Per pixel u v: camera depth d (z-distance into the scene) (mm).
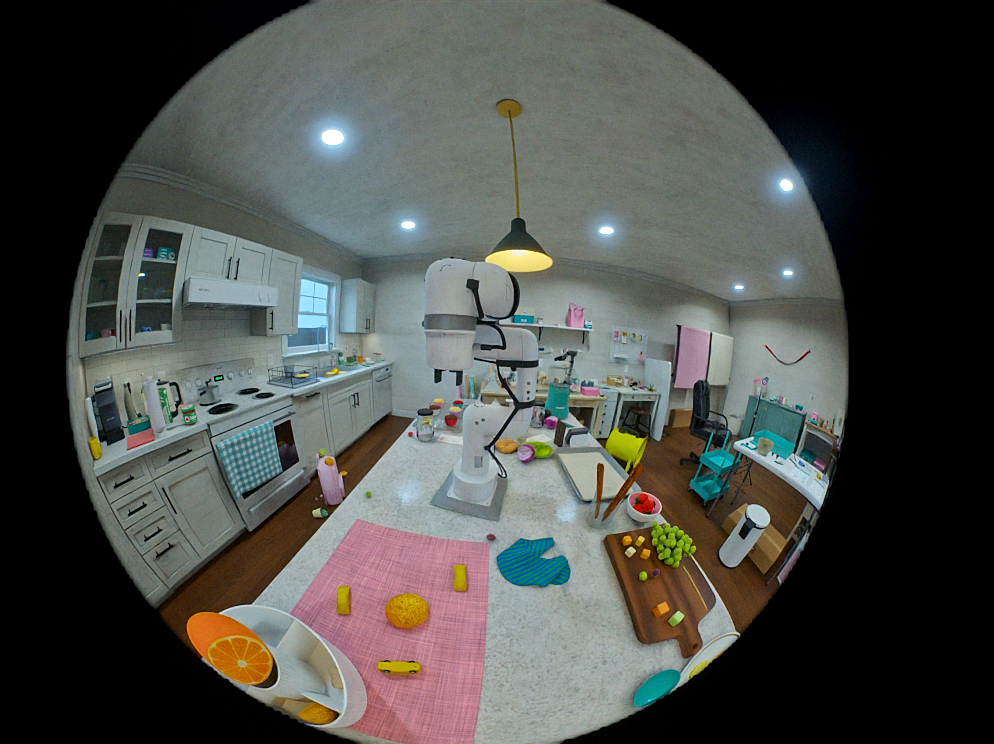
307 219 1647
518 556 350
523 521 474
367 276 3260
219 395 983
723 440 1142
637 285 2660
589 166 917
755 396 1457
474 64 347
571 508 500
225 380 1154
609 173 915
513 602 248
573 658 103
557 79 355
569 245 2297
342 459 2078
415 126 757
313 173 1004
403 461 755
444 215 1896
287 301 1602
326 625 154
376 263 3206
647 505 373
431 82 455
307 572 253
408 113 652
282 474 1229
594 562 305
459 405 1300
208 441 689
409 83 449
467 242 2594
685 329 2302
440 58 313
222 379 1124
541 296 2941
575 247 2318
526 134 779
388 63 309
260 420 1093
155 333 452
